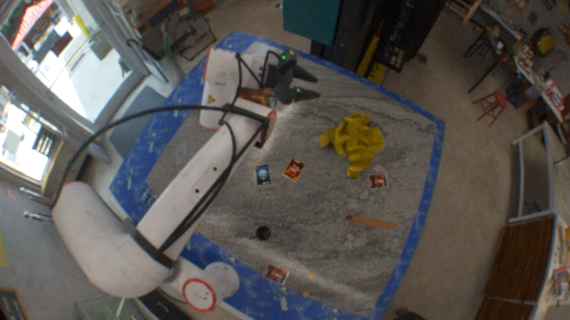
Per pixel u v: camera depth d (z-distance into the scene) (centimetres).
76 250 11.2
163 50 169.2
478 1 239.7
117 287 12.3
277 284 60.5
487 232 138.8
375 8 138.8
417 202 73.9
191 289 41.0
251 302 56.7
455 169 170.3
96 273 11.2
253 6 272.4
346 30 90.4
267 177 77.4
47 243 53.6
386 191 76.0
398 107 93.1
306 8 94.5
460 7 287.8
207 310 38.7
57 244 66.9
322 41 110.4
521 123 204.2
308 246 67.0
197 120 87.0
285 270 62.9
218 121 41.8
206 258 62.9
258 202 73.3
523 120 207.7
